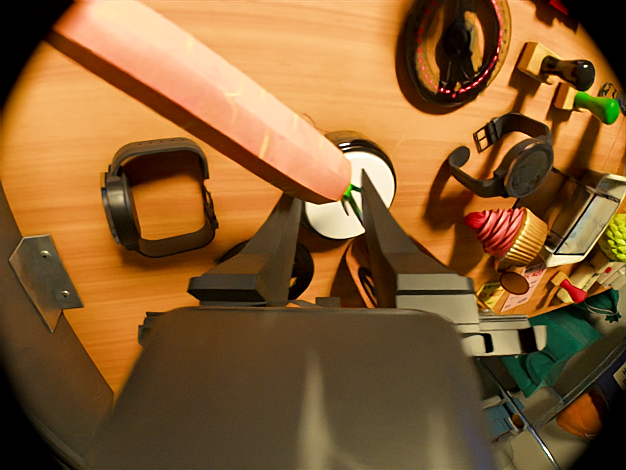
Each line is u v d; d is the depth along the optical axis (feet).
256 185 0.767
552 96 0.875
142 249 0.667
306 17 0.574
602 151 1.129
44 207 0.626
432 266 0.359
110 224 0.544
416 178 0.911
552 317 4.110
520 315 0.389
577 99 0.831
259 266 0.379
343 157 0.446
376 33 0.630
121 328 0.912
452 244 1.163
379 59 0.668
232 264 0.389
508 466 5.575
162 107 0.245
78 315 0.831
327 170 0.409
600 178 1.079
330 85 0.673
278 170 0.355
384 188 0.754
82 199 0.647
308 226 0.773
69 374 0.779
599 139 1.076
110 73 0.202
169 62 0.216
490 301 1.561
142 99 0.234
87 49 0.177
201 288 0.355
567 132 0.994
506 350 0.370
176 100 0.237
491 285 1.457
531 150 0.685
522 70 0.757
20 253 0.614
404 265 0.365
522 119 0.810
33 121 0.518
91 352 0.934
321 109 0.701
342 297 1.151
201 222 0.782
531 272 1.526
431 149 0.863
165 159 0.659
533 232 0.920
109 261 0.763
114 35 0.181
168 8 0.493
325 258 0.998
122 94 0.555
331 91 0.682
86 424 0.812
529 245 0.924
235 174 0.732
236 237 0.843
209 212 0.708
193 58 0.230
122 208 0.548
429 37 0.666
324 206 0.731
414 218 1.012
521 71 0.789
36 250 0.666
